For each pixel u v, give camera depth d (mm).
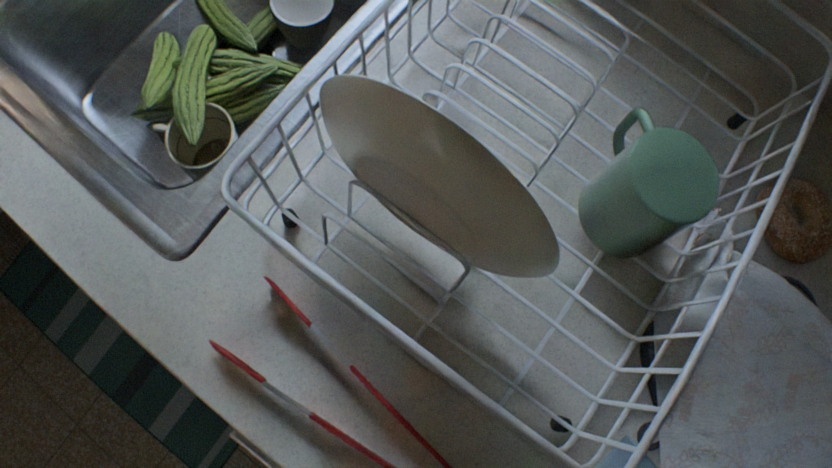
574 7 538
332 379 439
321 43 729
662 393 435
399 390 440
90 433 1257
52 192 467
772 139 428
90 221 462
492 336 453
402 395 439
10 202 463
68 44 626
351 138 331
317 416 414
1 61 497
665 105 515
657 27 511
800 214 484
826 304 472
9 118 484
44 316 1315
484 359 448
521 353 451
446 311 457
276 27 711
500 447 431
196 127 548
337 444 427
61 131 480
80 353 1298
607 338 456
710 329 335
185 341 441
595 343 455
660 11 544
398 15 521
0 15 520
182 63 585
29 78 558
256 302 452
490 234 312
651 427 320
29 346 1300
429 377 443
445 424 434
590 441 435
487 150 265
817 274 479
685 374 327
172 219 464
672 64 527
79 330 1312
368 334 450
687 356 440
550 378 446
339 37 514
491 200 284
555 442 434
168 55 651
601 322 459
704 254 471
